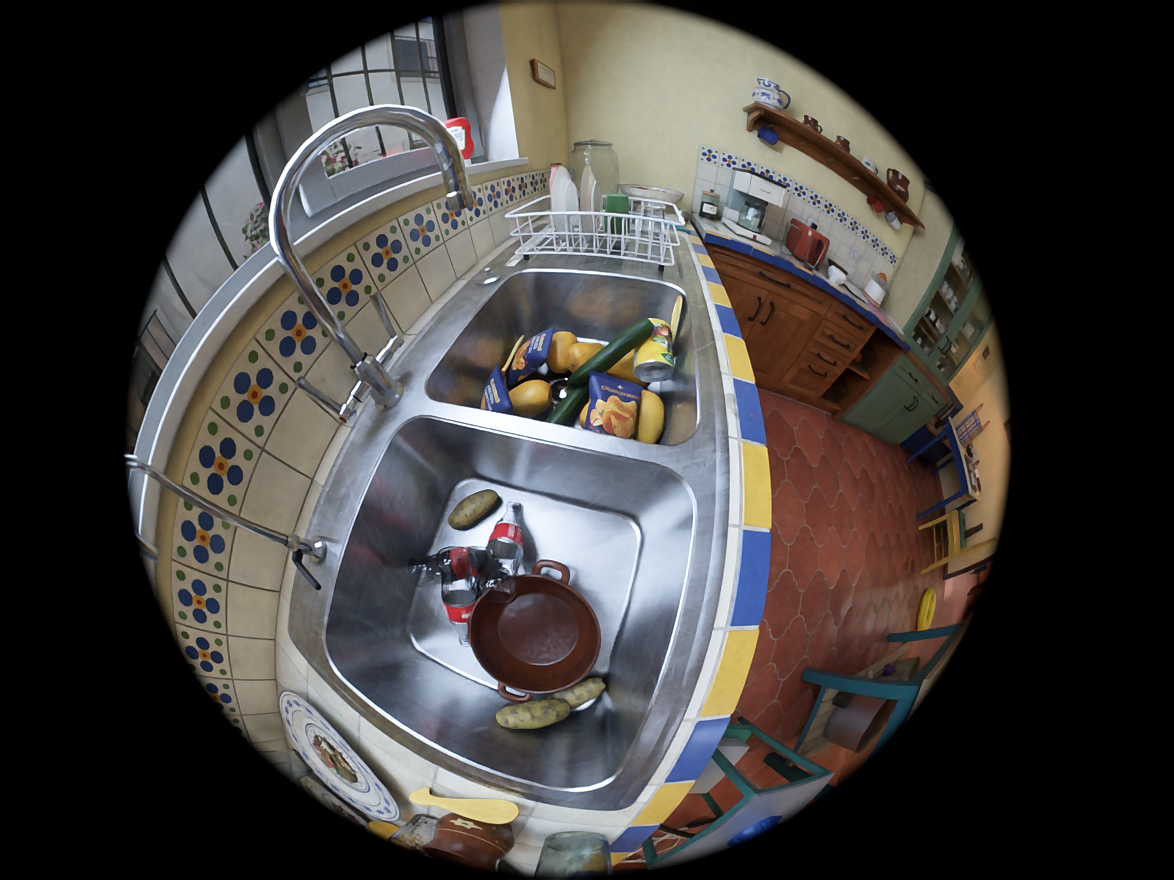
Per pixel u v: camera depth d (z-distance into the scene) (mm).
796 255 654
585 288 491
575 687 245
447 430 314
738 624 161
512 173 506
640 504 340
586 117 559
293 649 122
